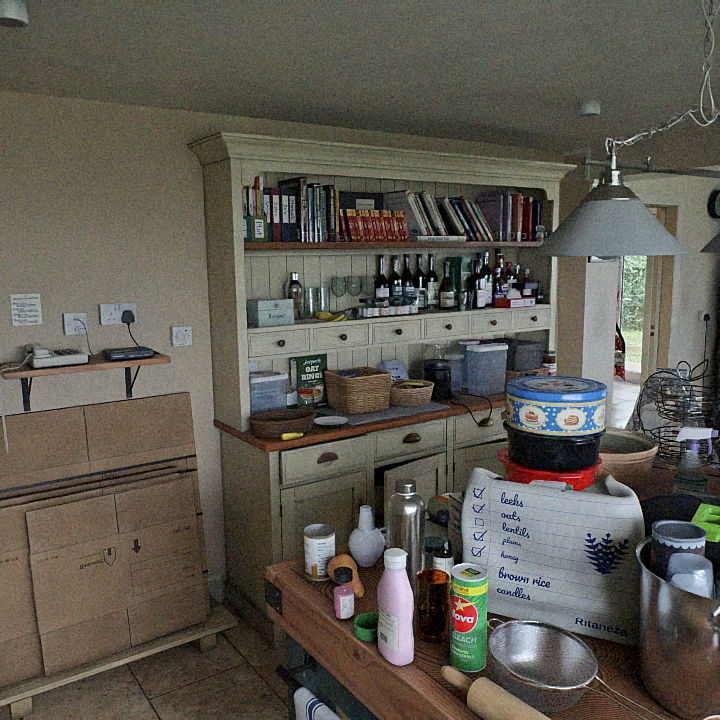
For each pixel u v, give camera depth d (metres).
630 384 8.343
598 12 1.761
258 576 2.954
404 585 1.235
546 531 1.335
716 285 5.473
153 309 2.920
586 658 1.167
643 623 1.156
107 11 1.706
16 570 2.515
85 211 2.717
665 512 1.526
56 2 1.641
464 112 3.012
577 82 2.498
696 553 1.152
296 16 1.760
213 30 1.862
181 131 2.895
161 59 2.131
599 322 4.352
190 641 2.931
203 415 3.109
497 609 1.417
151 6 1.676
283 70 2.279
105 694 2.586
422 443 3.208
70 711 2.492
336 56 2.125
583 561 1.321
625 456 1.977
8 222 2.568
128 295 2.853
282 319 2.984
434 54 2.117
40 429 2.674
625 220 1.277
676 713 1.096
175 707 2.506
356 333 3.171
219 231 2.879
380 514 3.256
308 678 1.616
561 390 1.706
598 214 1.301
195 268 3.003
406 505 1.431
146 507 2.769
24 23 1.638
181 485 2.858
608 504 1.278
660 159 3.743
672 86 2.579
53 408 2.740
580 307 4.276
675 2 1.697
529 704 1.132
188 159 2.927
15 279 2.605
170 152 2.879
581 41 2.005
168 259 2.930
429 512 1.890
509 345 3.724
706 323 5.360
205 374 3.091
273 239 2.962
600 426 1.709
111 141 2.741
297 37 1.932
